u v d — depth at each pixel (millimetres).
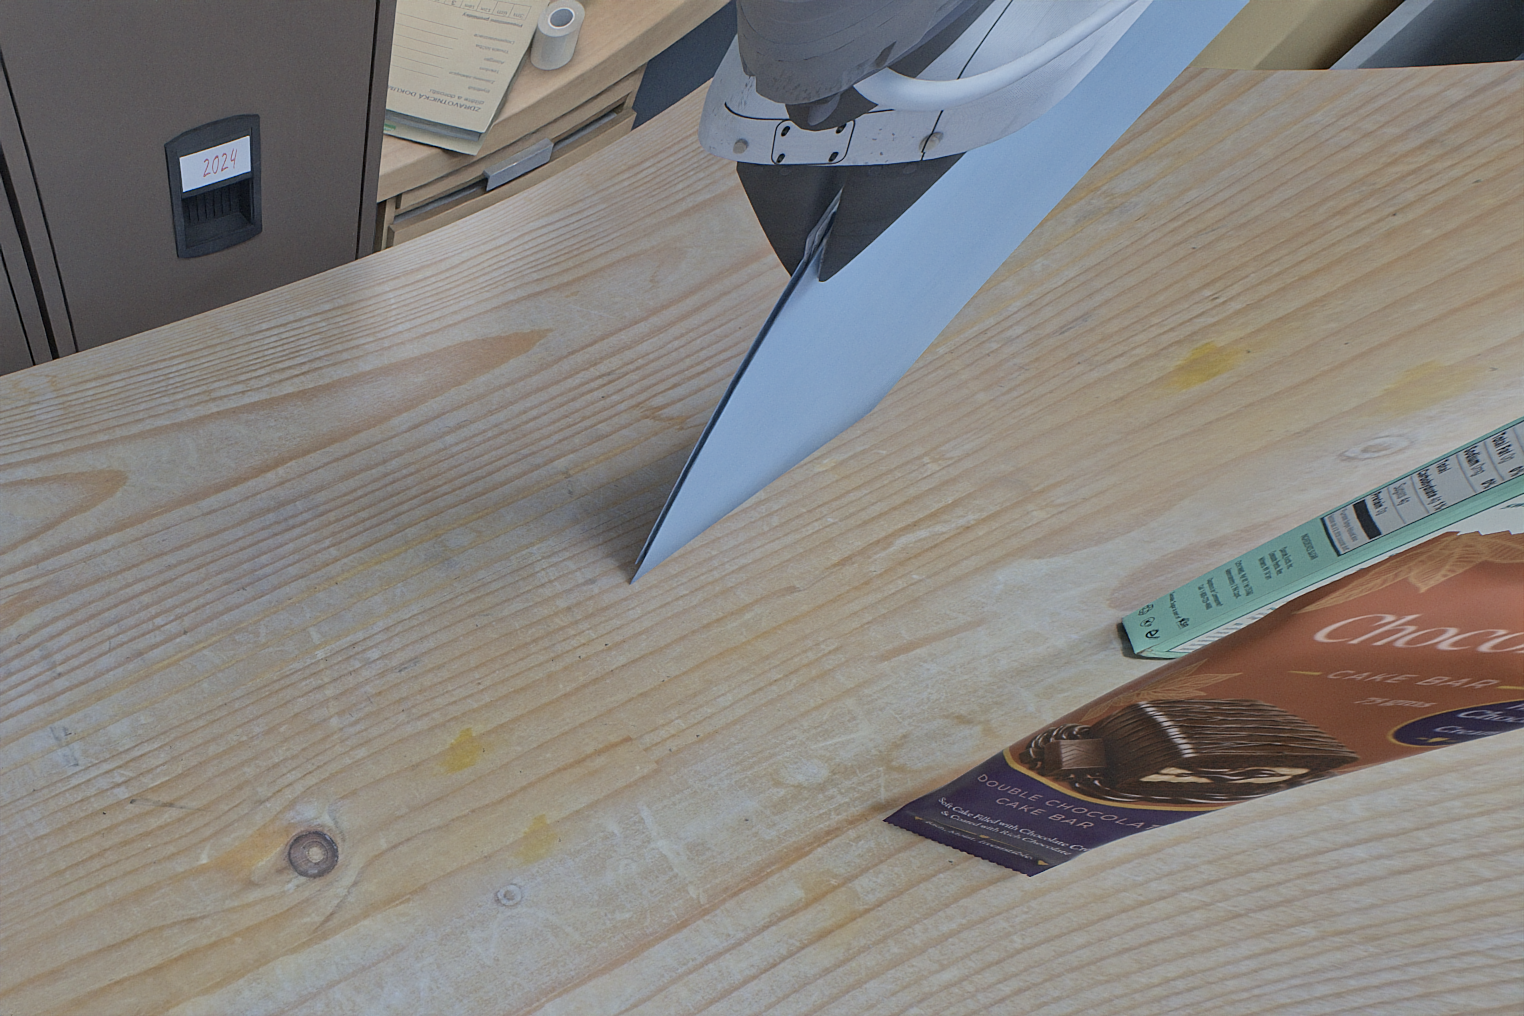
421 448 761
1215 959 539
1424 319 765
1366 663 428
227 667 634
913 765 602
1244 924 550
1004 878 561
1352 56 1204
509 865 557
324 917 536
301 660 639
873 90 364
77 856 554
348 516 717
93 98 781
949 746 610
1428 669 427
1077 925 546
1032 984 527
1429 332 759
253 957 522
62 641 643
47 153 786
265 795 580
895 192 428
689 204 937
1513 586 414
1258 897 559
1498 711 433
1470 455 576
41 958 519
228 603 666
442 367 819
